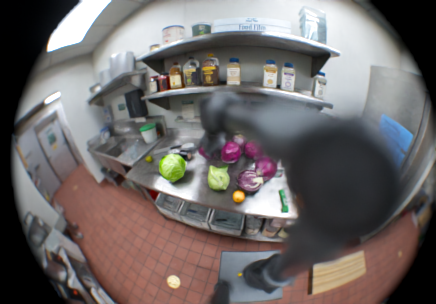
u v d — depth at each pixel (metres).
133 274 0.714
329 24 0.286
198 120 1.146
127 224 1.244
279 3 0.325
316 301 0.414
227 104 0.201
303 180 0.080
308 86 0.737
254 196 0.696
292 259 0.136
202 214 1.164
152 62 0.749
